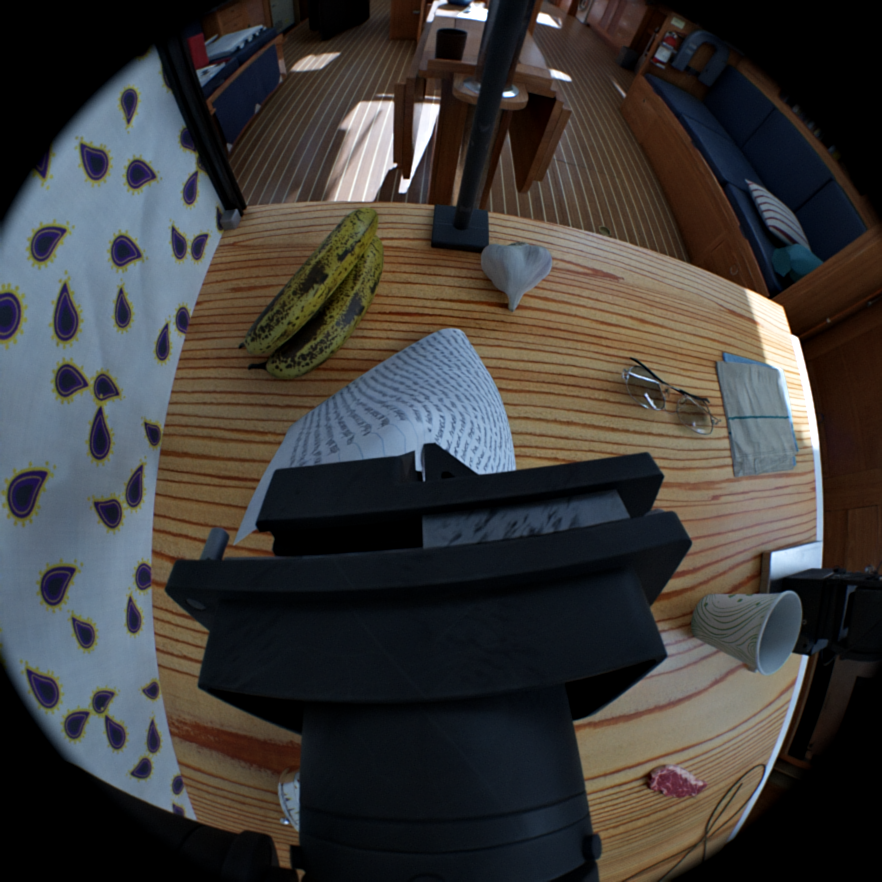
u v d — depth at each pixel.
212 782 0.223
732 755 0.275
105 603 0.194
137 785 0.145
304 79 1.469
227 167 0.279
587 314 0.362
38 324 0.124
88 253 0.153
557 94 0.559
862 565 0.686
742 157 1.158
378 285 0.320
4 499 0.104
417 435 0.126
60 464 0.159
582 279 0.371
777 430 0.360
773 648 0.224
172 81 0.143
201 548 0.279
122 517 0.231
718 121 1.264
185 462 0.291
